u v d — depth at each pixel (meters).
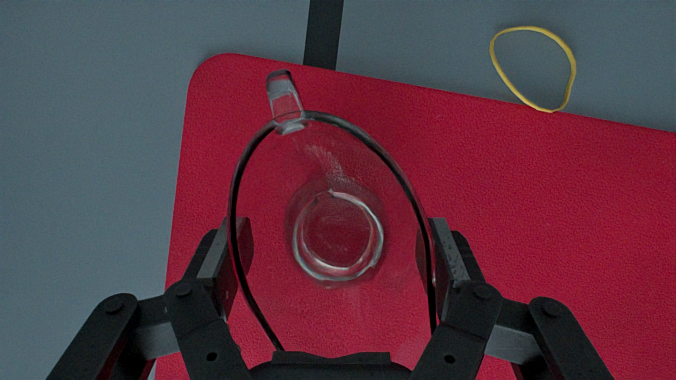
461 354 0.089
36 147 0.212
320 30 0.207
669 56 0.213
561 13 0.208
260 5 0.205
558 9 0.208
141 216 0.218
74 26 0.204
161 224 0.219
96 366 0.091
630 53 0.212
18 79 0.207
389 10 0.206
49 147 0.212
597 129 0.215
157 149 0.214
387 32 0.208
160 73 0.208
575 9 0.208
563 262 0.225
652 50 0.212
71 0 0.202
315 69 0.207
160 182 0.216
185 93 0.210
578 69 0.213
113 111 0.210
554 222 0.221
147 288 0.224
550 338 0.098
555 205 0.220
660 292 0.228
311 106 0.210
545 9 0.208
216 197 0.215
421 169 0.216
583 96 0.215
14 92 0.208
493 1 0.207
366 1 0.205
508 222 0.221
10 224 0.217
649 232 0.223
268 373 0.091
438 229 0.141
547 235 0.222
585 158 0.217
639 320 0.231
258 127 0.211
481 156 0.215
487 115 0.212
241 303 0.224
